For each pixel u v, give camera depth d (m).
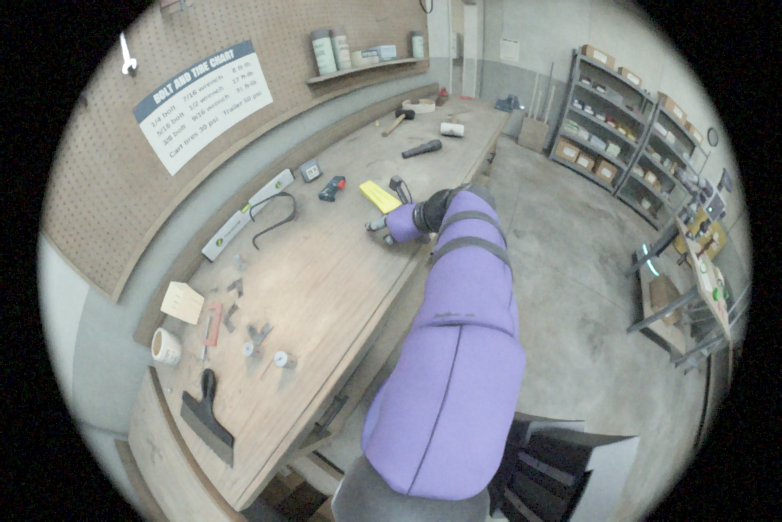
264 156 0.604
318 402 0.307
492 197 0.252
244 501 0.151
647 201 1.377
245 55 0.286
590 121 1.543
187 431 0.225
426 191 0.574
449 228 0.194
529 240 1.501
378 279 0.434
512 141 2.517
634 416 0.513
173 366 0.325
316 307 0.410
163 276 0.399
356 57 0.564
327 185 0.604
